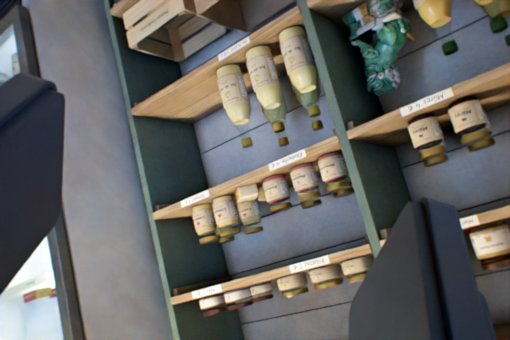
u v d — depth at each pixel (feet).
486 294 4.737
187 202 5.552
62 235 5.226
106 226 5.685
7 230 0.259
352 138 4.434
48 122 0.267
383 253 0.293
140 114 6.204
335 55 4.840
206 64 5.443
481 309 0.212
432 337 0.198
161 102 6.007
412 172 5.181
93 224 5.561
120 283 5.582
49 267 6.959
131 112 6.170
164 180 6.216
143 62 6.624
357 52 5.352
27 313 6.523
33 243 0.298
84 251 5.364
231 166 6.599
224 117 6.693
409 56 5.228
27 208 0.275
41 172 0.278
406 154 5.224
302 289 4.875
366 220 4.317
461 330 0.200
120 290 5.553
